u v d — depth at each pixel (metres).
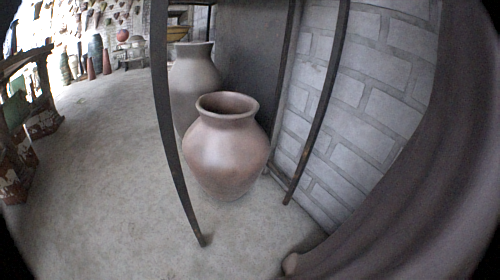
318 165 0.523
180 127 0.754
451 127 0.064
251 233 0.522
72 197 0.408
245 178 0.478
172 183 0.664
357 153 0.395
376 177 0.347
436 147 0.092
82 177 0.526
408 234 0.082
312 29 0.418
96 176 0.569
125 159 0.721
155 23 0.129
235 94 0.565
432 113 0.110
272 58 0.512
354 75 0.355
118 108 1.195
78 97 1.364
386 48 0.260
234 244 0.478
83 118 0.976
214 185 0.481
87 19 2.104
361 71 0.334
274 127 0.636
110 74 2.347
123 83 1.831
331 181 0.484
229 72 0.785
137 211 0.502
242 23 0.599
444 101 0.087
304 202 0.614
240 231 0.525
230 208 0.607
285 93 0.572
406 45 0.213
